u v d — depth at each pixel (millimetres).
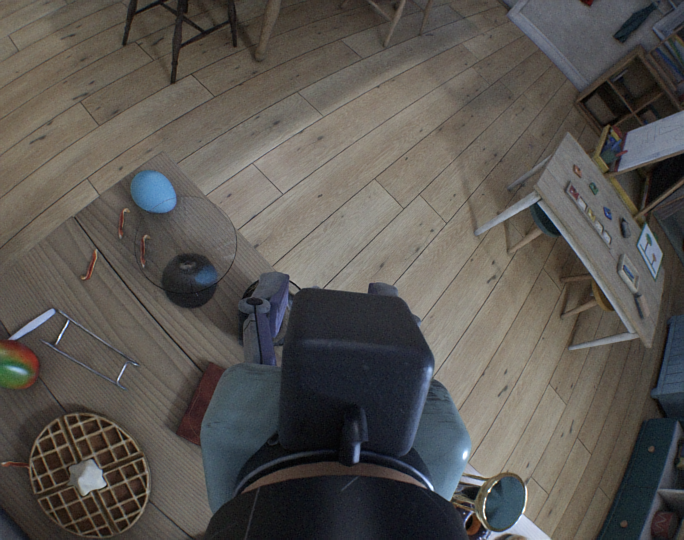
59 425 394
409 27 2173
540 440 1602
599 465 1706
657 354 2195
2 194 1085
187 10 1592
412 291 1576
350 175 1637
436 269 1651
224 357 517
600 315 2014
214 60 1577
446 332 1579
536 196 1400
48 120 1221
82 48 1355
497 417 1551
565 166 1448
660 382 2020
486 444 1495
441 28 2311
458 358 1564
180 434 455
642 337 1367
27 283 438
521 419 1594
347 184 1617
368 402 55
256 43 1692
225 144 1473
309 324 58
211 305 531
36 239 1105
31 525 345
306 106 1670
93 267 483
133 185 488
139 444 441
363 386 54
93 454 400
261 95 1604
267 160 1518
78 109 1282
